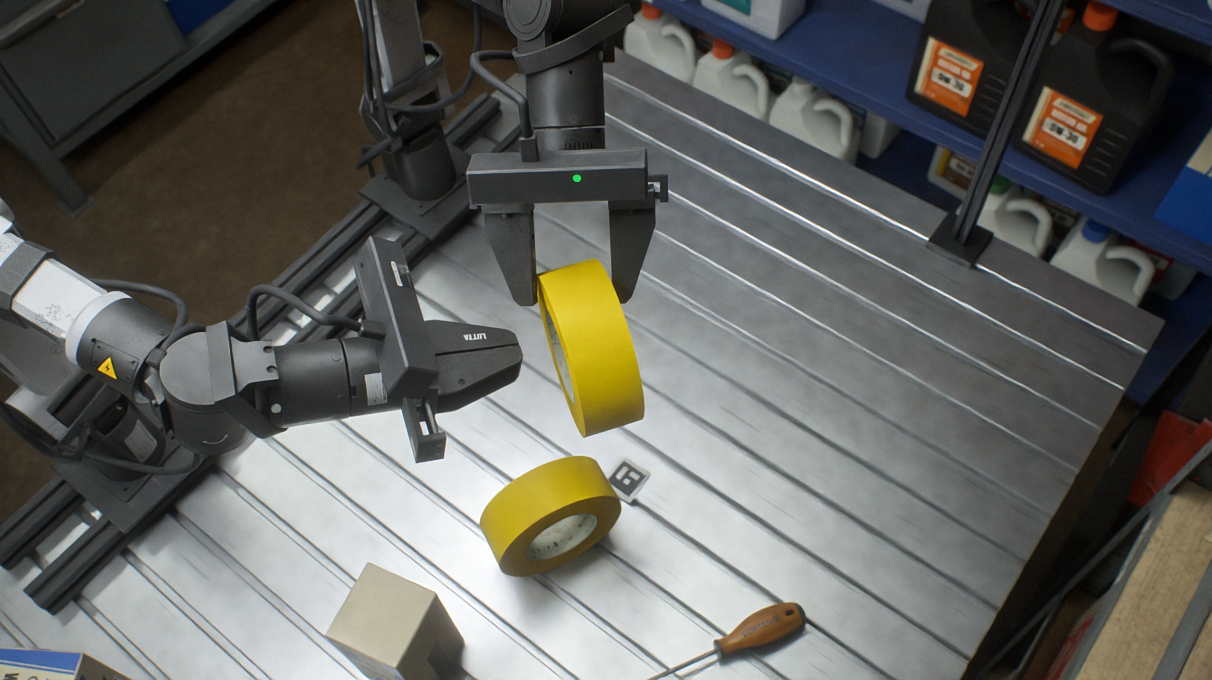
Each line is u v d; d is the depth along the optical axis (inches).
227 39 112.57
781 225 49.74
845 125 83.44
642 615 39.81
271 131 104.81
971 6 65.88
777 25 77.66
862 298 47.31
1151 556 42.59
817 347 45.96
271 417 27.20
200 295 94.05
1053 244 86.66
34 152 93.13
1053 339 45.67
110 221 99.27
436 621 35.84
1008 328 46.11
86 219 99.53
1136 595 41.75
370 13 37.75
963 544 40.80
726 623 39.51
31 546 42.15
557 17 27.97
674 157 53.01
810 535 41.27
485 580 40.83
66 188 97.72
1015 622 70.49
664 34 89.82
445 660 38.22
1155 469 55.77
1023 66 39.18
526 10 28.34
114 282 29.19
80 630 40.46
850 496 42.09
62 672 35.43
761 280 48.05
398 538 42.26
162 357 26.06
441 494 42.91
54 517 42.57
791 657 38.72
